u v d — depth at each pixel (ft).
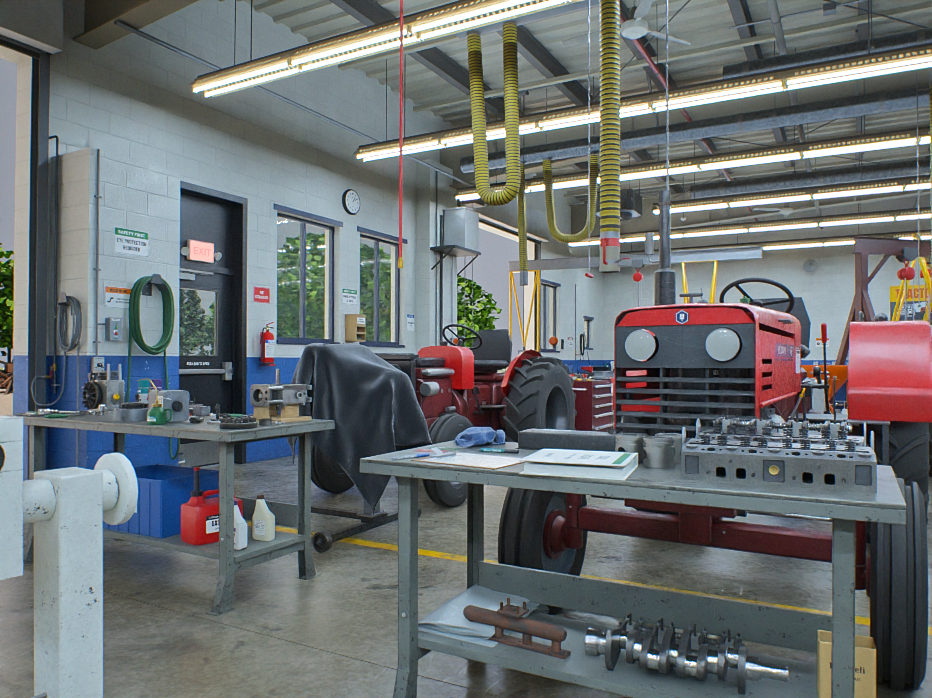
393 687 8.037
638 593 7.740
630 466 6.599
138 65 21.736
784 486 5.773
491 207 40.969
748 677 6.243
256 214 26.104
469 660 8.776
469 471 6.766
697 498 5.727
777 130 36.908
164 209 20.516
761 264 56.064
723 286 57.471
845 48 21.516
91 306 18.524
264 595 11.186
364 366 14.821
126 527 12.071
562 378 23.355
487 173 19.594
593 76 31.154
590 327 59.912
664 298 11.720
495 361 23.162
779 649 9.092
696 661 6.311
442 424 17.676
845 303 53.129
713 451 6.050
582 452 6.946
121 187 19.293
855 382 12.590
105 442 18.866
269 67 19.897
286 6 25.963
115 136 21.059
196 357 24.332
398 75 32.288
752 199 35.715
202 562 12.999
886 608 7.245
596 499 19.079
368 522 14.892
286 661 8.721
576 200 56.417
